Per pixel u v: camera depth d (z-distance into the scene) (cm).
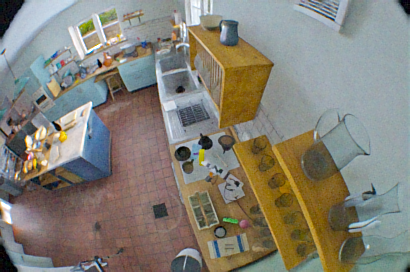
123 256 139.5
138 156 223.1
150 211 180.3
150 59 247.0
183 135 139.5
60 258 97.9
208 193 111.8
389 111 16.1
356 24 14.8
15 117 129.8
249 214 103.0
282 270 53.8
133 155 223.7
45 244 97.8
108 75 232.9
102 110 278.1
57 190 173.2
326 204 32.8
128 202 184.0
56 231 128.1
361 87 23.4
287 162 40.2
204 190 112.9
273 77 61.9
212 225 90.0
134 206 181.9
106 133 214.5
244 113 85.0
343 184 35.5
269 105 73.2
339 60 27.2
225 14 75.5
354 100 27.4
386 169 18.9
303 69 43.1
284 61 50.8
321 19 23.4
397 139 14.6
